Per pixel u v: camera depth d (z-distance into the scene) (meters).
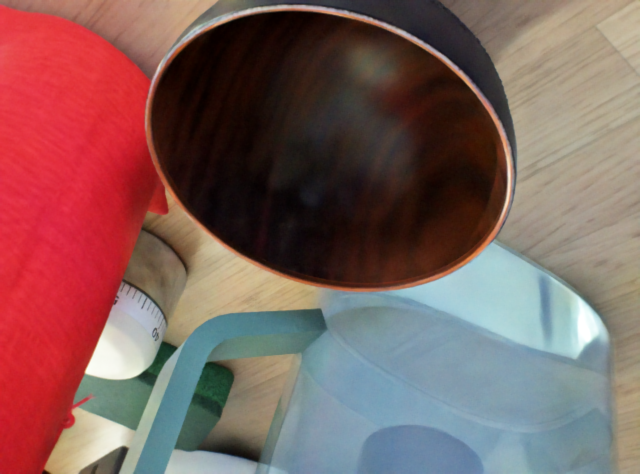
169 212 0.410
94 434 0.622
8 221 0.268
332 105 0.316
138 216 0.330
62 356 0.275
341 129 0.320
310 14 0.286
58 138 0.294
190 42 0.237
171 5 0.318
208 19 0.232
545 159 0.333
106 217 0.302
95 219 0.296
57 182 0.286
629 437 0.467
